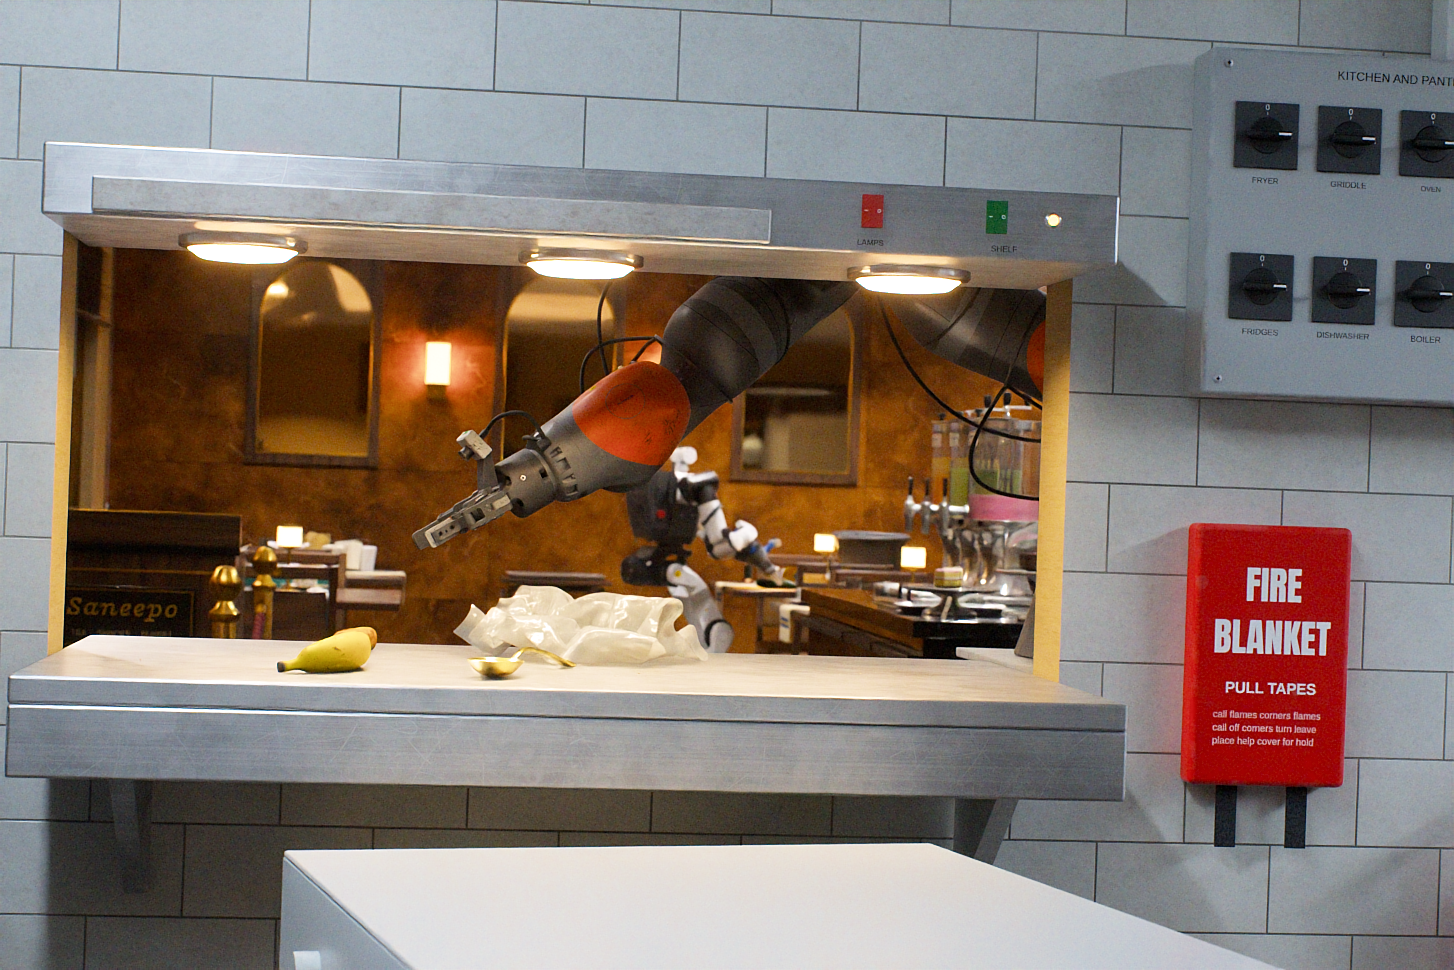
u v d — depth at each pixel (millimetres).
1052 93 2875
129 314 12079
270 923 2771
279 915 2772
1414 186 2837
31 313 2741
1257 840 2904
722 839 2830
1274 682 2862
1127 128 2885
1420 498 2926
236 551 7353
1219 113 2810
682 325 3263
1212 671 2854
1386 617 2922
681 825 2825
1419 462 2926
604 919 1947
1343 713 2873
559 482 3156
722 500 12418
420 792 2791
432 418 12250
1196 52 2894
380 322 12198
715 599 12414
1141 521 2887
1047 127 2874
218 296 12129
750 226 2620
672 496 10948
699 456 12404
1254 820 2903
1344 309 2824
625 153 2817
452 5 2794
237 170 2570
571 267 2742
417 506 12242
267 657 2796
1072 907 2085
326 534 11488
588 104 2812
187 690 2466
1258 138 2808
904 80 2854
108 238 2794
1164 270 2890
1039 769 2567
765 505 12443
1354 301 2824
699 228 2614
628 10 2817
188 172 2564
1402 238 2835
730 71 2831
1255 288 2798
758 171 2835
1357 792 2918
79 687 2454
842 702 2542
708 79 2828
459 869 2169
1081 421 2879
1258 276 2811
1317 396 2825
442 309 12255
